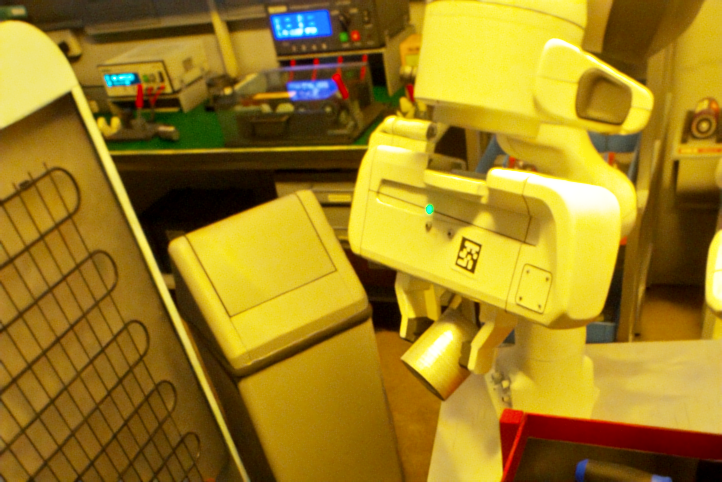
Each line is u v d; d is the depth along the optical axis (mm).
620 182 926
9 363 986
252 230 1458
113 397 1192
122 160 2082
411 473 2051
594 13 419
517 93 356
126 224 1180
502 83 353
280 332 1465
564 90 360
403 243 447
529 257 375
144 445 1265
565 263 354
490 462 1122
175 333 1335
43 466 1048
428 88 371
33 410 1019
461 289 417
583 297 369
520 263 380
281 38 2055
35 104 957
